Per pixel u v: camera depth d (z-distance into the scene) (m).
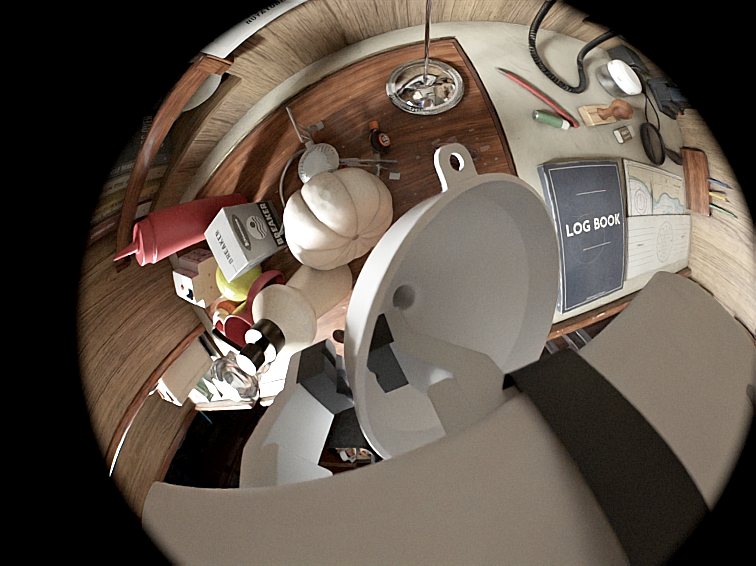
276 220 0.202
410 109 0.146
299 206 0.122
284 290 0.138
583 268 0.230
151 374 0.138
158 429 0.417
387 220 0.179
